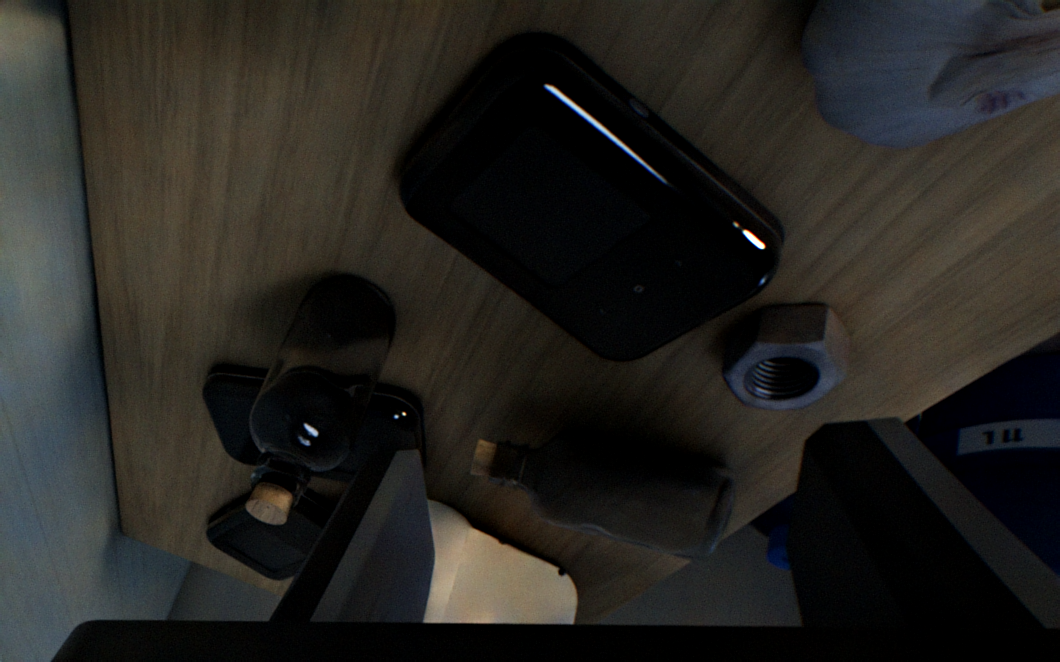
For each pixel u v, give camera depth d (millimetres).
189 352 380
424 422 354
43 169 272
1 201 255
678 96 188
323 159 251
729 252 203
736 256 203
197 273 327
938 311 207
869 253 201
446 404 337
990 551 61
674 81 185
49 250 305
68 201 302
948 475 72
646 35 179
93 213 317
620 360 255
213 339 363
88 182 302
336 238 280
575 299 241
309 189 265
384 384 341
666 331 236
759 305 228
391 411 337
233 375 371
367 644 59
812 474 87
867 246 200
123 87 254
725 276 210
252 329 346
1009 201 181
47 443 394
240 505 484
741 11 168
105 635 71
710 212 197
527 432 330
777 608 1089
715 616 1086
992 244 189
